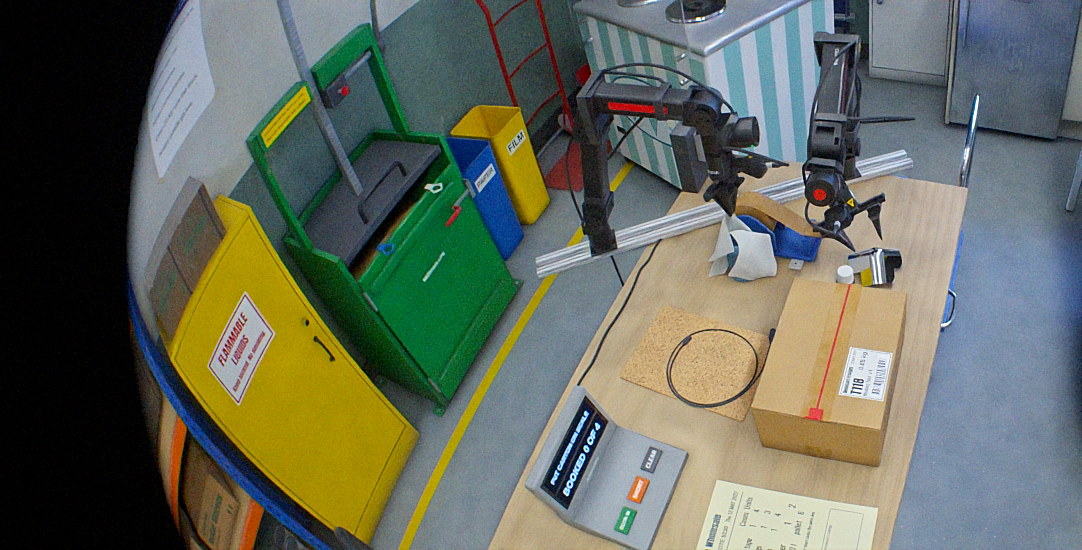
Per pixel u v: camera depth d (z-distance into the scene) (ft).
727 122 4.069
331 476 5.086
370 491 5.767
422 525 5.948
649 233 5.083
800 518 3.577
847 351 3.800
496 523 6.111
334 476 5.139
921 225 5.198
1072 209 9.344
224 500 3.153
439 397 6.949
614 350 4.394
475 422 6.996
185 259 2.892
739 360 4.330
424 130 7.740
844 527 3.539
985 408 7.233
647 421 4.015
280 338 4.369
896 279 4.819
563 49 10.695
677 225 5.141
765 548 3.446
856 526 3.542
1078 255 8.813
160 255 2.474
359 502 5.539
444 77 7.888
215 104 3.644
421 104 7.548
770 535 3.502
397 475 6.309
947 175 9.967
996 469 6.709
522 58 9.617
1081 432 6.965
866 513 3.598
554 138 10.380
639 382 4.202
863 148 10.436
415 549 5.715
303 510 5.550
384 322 6.002
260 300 4.047
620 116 9.302
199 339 3.058
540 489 3.130
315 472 4.814
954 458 6.819
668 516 3.572
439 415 7.000
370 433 5.840
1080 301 8.258
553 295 8.412
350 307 5.791
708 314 4.613
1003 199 9.593
